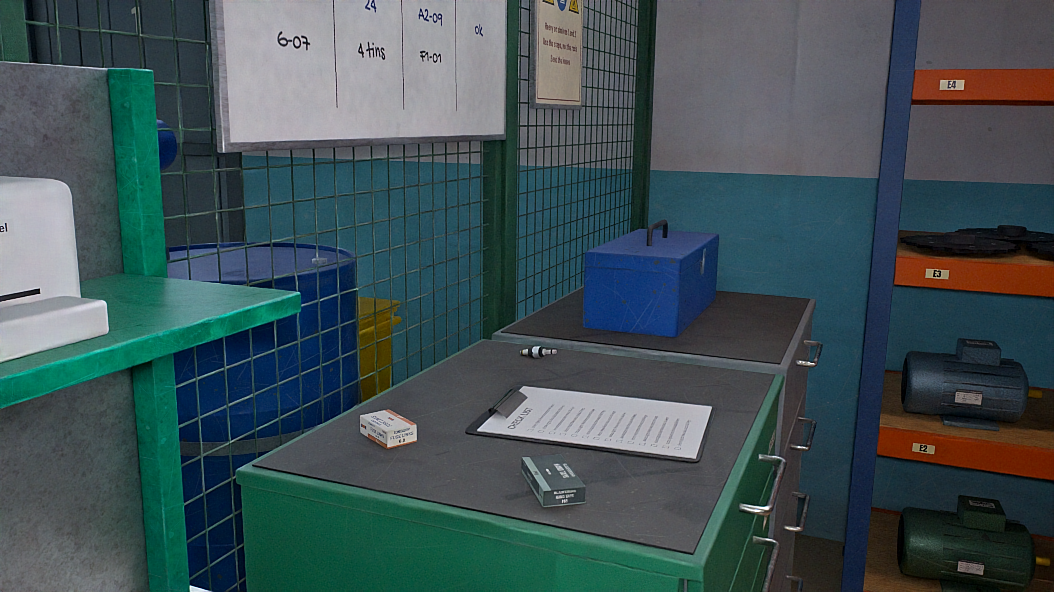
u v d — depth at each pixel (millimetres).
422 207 3269
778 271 2810
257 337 1832
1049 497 2624
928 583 2330
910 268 2084
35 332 572
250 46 1045
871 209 2670
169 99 4105
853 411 2799
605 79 2914
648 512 954
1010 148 2498
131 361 615
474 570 956
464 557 958
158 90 4121
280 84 1103
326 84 1192
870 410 2178
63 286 639
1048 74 1906
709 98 2795
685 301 1758
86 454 852
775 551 1243
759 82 2728
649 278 1713
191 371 1816
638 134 2797
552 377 1444
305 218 3483
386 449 1123
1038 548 2523
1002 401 2157
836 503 2873
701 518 941
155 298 752
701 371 1490
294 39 1120
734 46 2737
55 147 791
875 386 2163
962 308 2622
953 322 2638
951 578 2285
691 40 2784
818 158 2702
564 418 1235
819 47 2643
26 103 761
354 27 1241
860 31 2592
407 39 1378
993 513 2237
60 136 795
